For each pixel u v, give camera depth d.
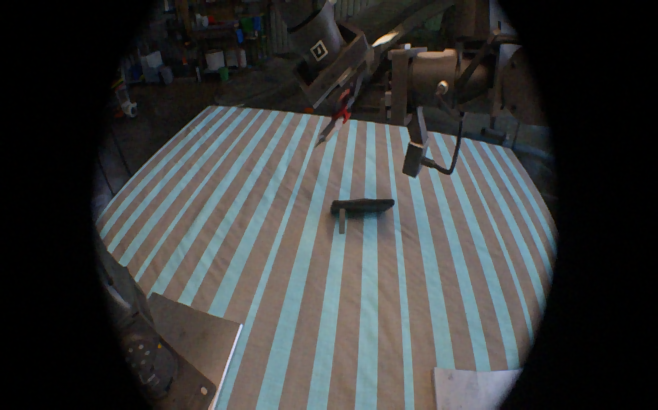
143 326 0.201
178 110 3.197
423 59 0.242
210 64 3.911
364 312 0.373
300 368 0.314
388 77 0.257
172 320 0.333
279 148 0.714
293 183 0.597
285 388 0.296
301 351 0.330
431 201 0.566
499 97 0.186
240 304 0.374
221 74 3.773
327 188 0.588
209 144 0.725
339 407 0.283
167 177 0.603
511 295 0.388
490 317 0.362
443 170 0.287
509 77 0.171
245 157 0.675
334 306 0.379
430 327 0.356
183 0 3.598
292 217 0.514
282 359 0.321
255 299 0.382
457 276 0.420
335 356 0.327
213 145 0.720
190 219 0.500
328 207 0.540
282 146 0.723
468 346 0.332
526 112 0.161
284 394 0.291
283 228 0.491
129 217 0.495
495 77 0.180
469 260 0.445
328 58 0.262
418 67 0.244
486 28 0.177
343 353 0.330
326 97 0.291
